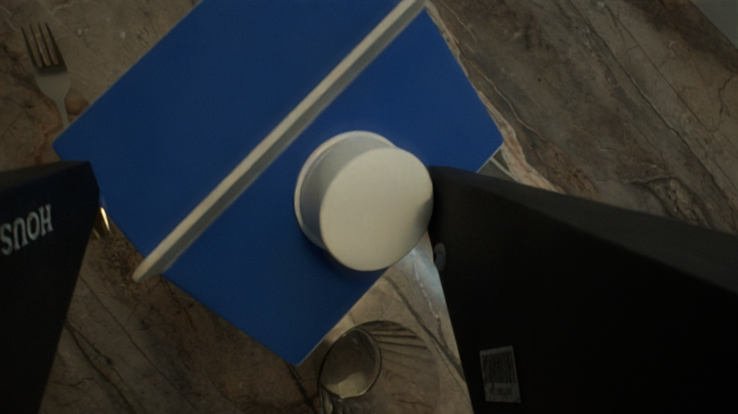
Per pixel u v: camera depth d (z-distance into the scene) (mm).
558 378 66
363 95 113
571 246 63
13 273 75
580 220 66
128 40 444
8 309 73
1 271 71
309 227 111
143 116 117
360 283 130
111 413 393
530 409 73
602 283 57
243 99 113
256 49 117
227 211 107
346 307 130
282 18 118
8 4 428
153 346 407
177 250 100
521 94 521
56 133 419
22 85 419
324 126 111
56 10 435
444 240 109
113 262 412
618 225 64
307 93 110
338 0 117
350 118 113
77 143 118
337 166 103
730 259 51
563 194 86
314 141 111
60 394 388
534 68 530
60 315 92
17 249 76
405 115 120
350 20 114
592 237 59
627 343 53
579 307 62
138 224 108
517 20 536
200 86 117
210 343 417
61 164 99
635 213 72
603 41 555
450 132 127
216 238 108
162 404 402
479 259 91
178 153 112
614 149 534
